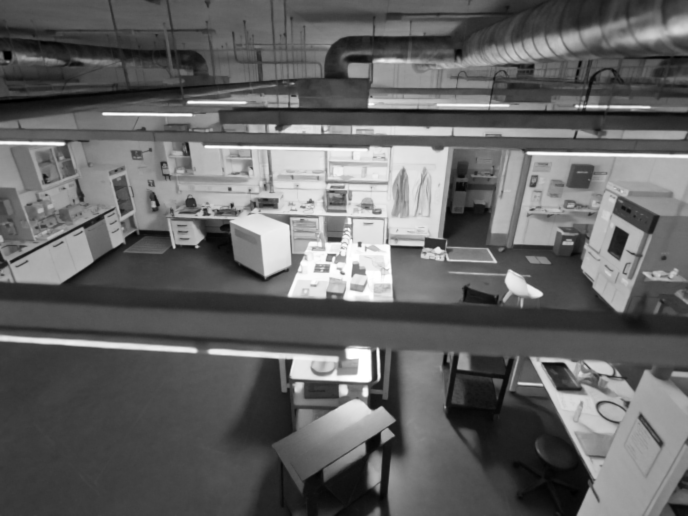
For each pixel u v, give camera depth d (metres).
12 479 3.516
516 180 7.683
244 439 3.908
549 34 1.468
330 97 3.043
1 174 6.335
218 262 7.540
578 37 1.275
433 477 3.549
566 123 1.700
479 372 3.851
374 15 2.719
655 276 5.227
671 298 4.940
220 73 6.720
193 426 4.049
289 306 0.651
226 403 4.332
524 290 5.494
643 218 5.203
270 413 4.207
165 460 3.694
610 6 1.077
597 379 3.528
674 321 0.616
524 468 3.557
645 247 5.242
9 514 3.238
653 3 0.910
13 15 2.794
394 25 3.287
